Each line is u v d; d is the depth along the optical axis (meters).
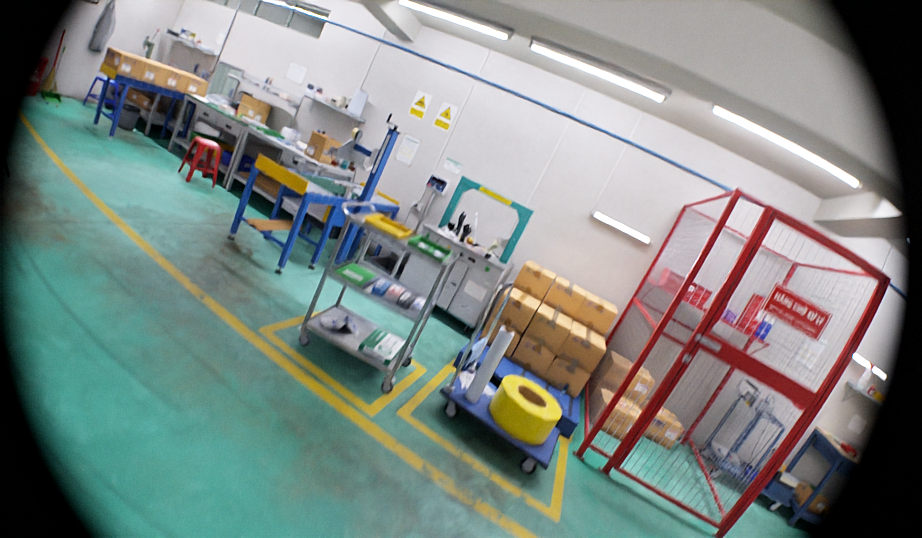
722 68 1.625
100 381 1.413
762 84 1.574
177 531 1.076
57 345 1.428
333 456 1.697
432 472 1.886
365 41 4.575
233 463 1.418
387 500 1.606
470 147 4.226
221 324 2.175
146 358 1.660
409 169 4.469
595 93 3.791
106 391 1.390
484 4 2.066
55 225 2.145
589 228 3.876
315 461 1.624
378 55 4.528
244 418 1.649
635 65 1.904
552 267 4.009
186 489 1.224
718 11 1.610
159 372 1.630
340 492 1.536
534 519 1.873
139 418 1.371
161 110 5.819
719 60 1.627
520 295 3.443
